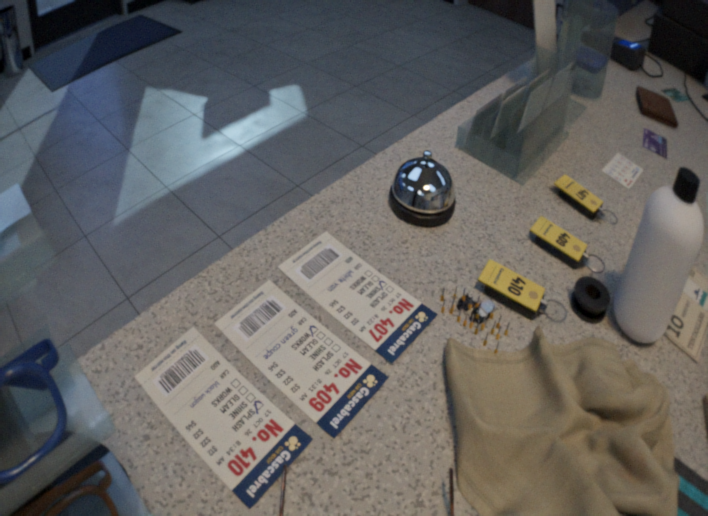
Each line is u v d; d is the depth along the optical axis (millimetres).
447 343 463
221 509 360
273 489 376
